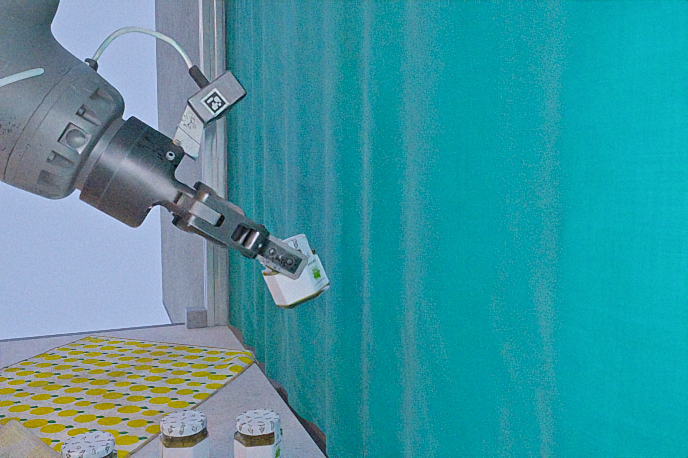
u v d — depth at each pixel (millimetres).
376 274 461
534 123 286
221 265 1073
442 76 358
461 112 344
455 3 344
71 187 387
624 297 227
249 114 908
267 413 551
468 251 345
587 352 245
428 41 373
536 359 287
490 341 333
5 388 748
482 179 333
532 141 288
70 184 377
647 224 218
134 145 381
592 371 243
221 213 374
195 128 413
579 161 247
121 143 376
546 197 274
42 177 369
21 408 681
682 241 209
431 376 382
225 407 688
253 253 393
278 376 774
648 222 218
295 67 640
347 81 508
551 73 268
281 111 723
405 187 425
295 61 640
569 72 252
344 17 507
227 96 412
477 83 333
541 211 280
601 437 239
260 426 521
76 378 786
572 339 253
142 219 396
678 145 209
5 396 719
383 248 453
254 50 833
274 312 775
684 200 208
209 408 685
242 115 930
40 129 346
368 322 473
